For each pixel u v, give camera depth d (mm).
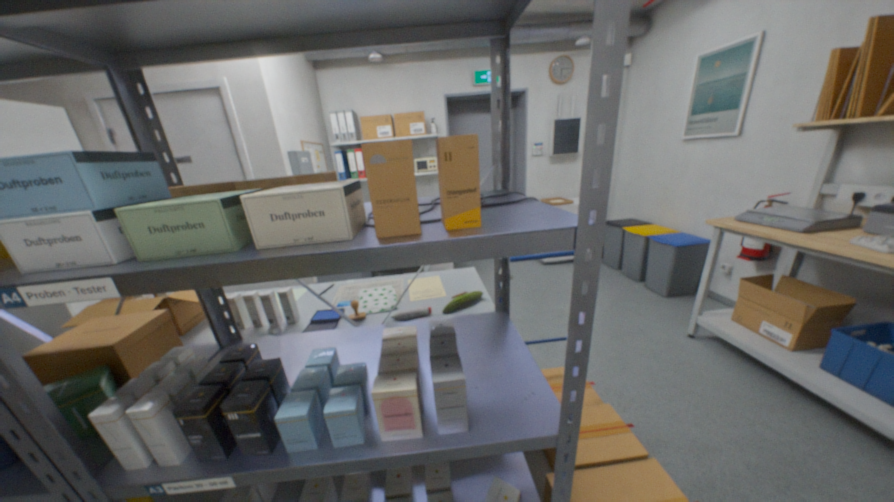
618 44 291
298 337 834
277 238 381
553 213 435
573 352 423
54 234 360
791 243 1379
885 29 1264
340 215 376
